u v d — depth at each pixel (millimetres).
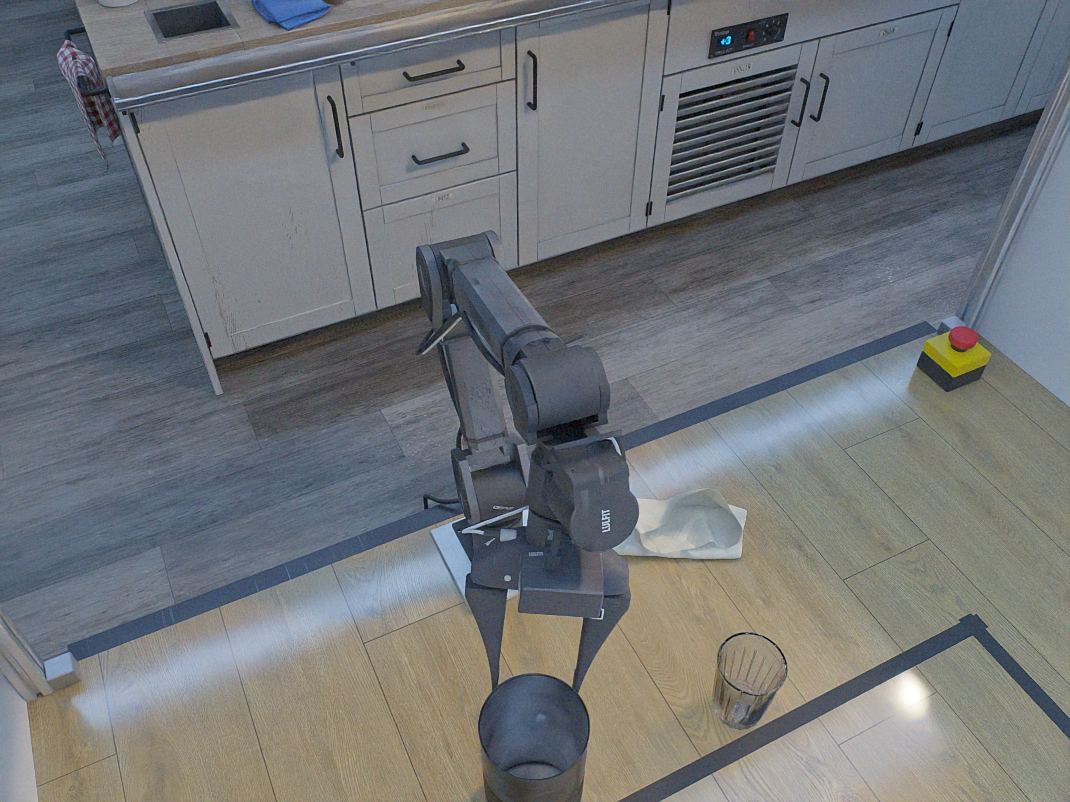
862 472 1299
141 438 2317
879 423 1364
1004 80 3044
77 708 1056
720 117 2690
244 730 1038
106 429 2338
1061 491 1275
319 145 2090
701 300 2691
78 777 1001
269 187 2103
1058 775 1003
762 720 1046
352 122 2084
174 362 2509
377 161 2185
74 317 2638
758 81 2559
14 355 2528
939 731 1037
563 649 1108
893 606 1149
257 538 2106
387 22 1962
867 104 2822
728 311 2657
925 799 985
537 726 948
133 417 2367
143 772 1005
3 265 2805
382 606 1149
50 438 2317
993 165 3195
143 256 2836
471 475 1089
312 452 2285
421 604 1151
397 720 1046
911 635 1121
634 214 2675
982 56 2916
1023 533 1226
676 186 2682
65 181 3125
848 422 1365
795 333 2591
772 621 1134
